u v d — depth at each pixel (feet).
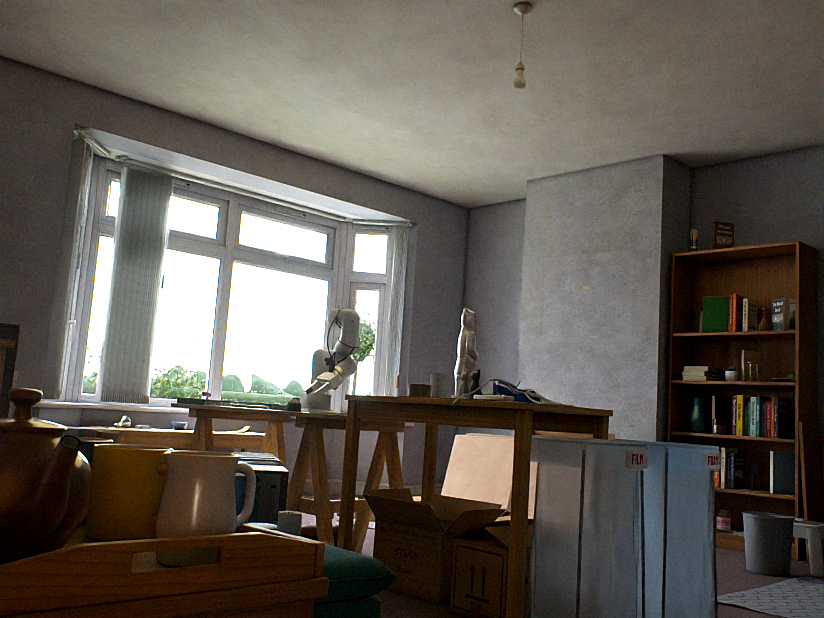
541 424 10.211
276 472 7.737
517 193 21.513
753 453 16.629
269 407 13.517
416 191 21.957
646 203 17.835
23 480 2.294
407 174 20.453
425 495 11.406
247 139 18.354
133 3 12.495
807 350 15.714
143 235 17.882
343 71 14.484
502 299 22.040
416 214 21.931
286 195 20.017
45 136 15.287
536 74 14.084
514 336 21.569
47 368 15.414
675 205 17.972
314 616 4.369
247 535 2.388
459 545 9.195
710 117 15.497
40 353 15.030
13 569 1.933
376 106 16.039
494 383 9.276
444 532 10.709
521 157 18.559
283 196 20.132
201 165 17.941
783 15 11.598
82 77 15.559
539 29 12.468
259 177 18.586
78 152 15.963
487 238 22.733
